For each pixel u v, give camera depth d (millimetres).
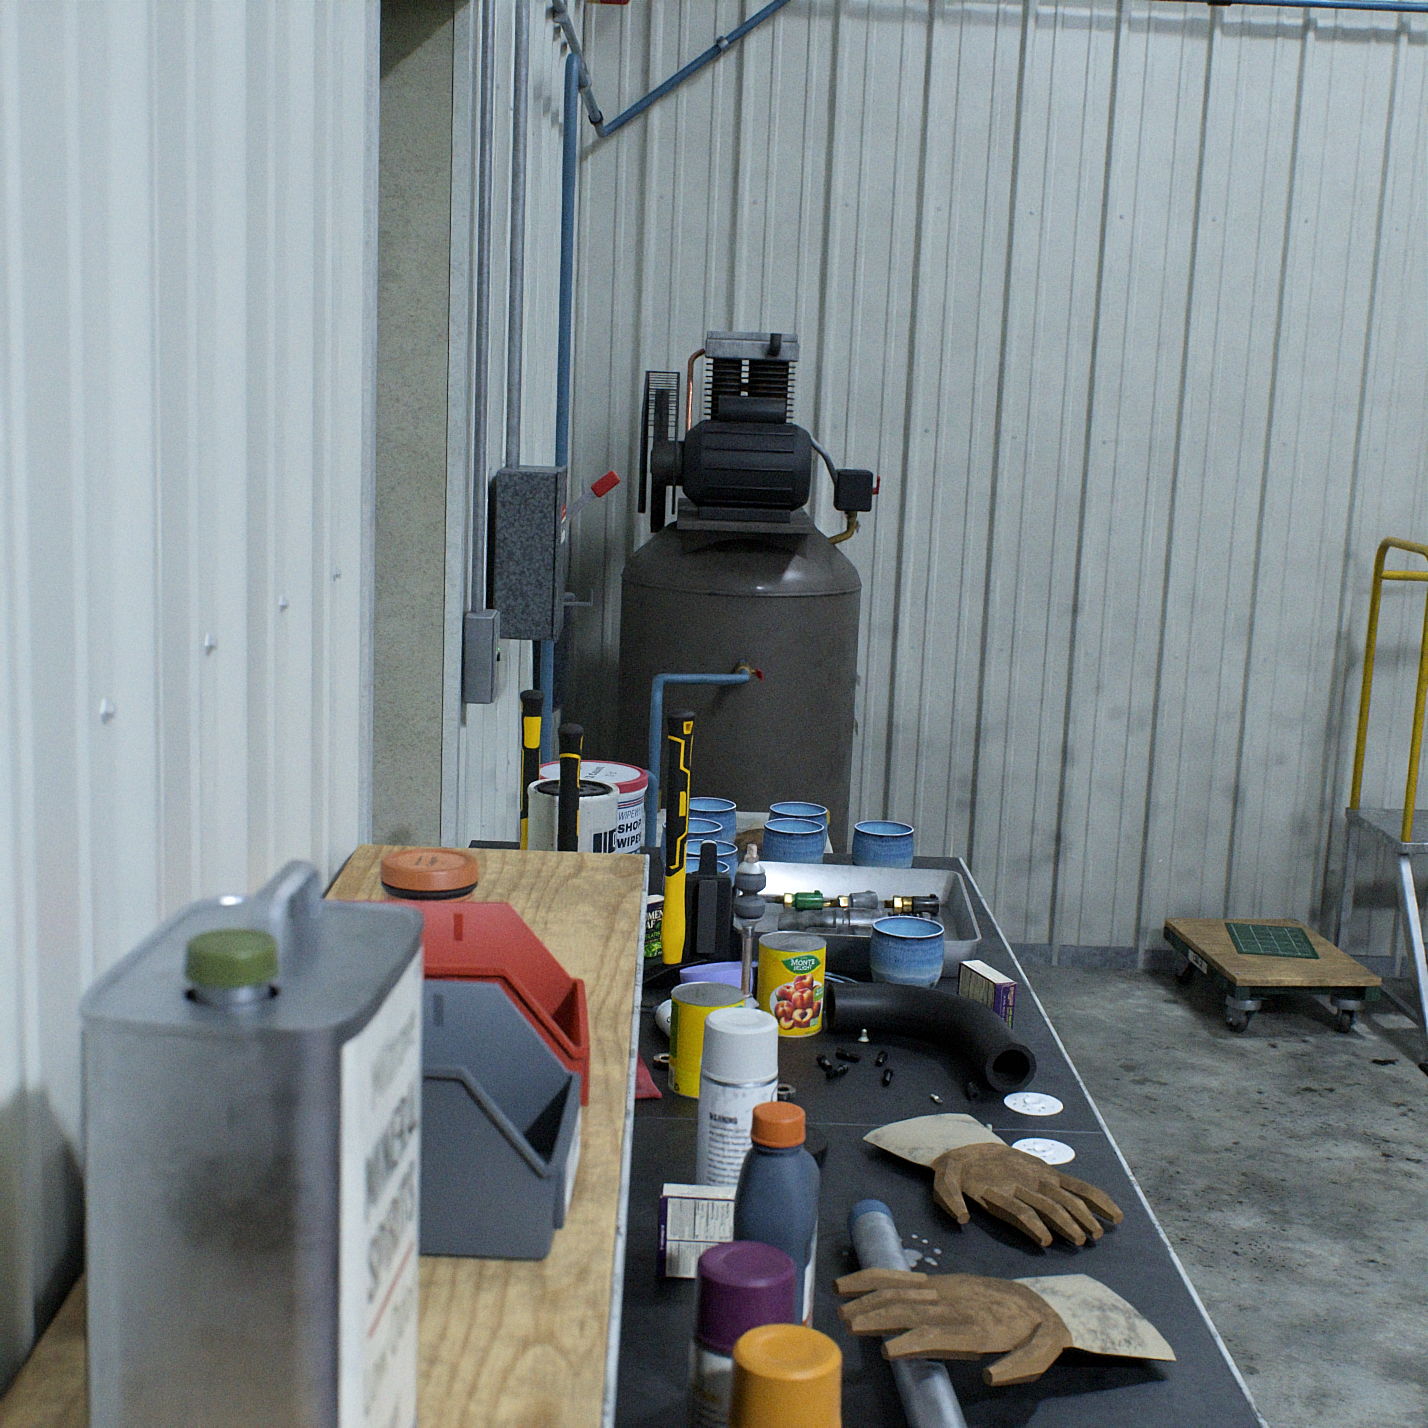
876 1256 1646
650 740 4422
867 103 5512
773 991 2262
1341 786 5888
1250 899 5947
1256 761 5871
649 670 4982
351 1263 768
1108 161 5544
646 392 4949
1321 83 5523
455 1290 1053
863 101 5513
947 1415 1399
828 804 5065
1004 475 5692
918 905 2758
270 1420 762
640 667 5007
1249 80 5519
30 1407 924
